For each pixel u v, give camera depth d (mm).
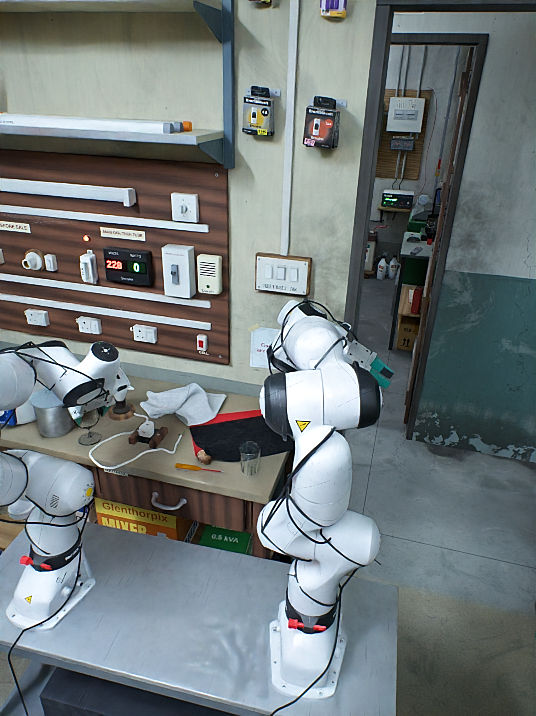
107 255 1704
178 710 1418
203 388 1899
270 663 1182
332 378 909
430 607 2087
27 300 1908
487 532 2451
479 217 2445
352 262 1546
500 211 2409
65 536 1255
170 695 1156
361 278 1627
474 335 2700
